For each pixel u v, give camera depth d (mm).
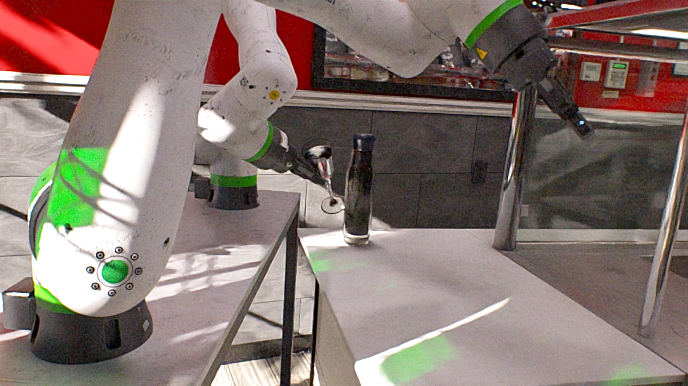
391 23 780
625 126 2994
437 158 2514
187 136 481
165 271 935
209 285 886
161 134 455
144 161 448
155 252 480
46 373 601
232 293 860
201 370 629
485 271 1101
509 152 1204
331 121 2244
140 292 481
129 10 443
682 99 3141
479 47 762
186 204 1427
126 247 455
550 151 2802
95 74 453
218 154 1364
